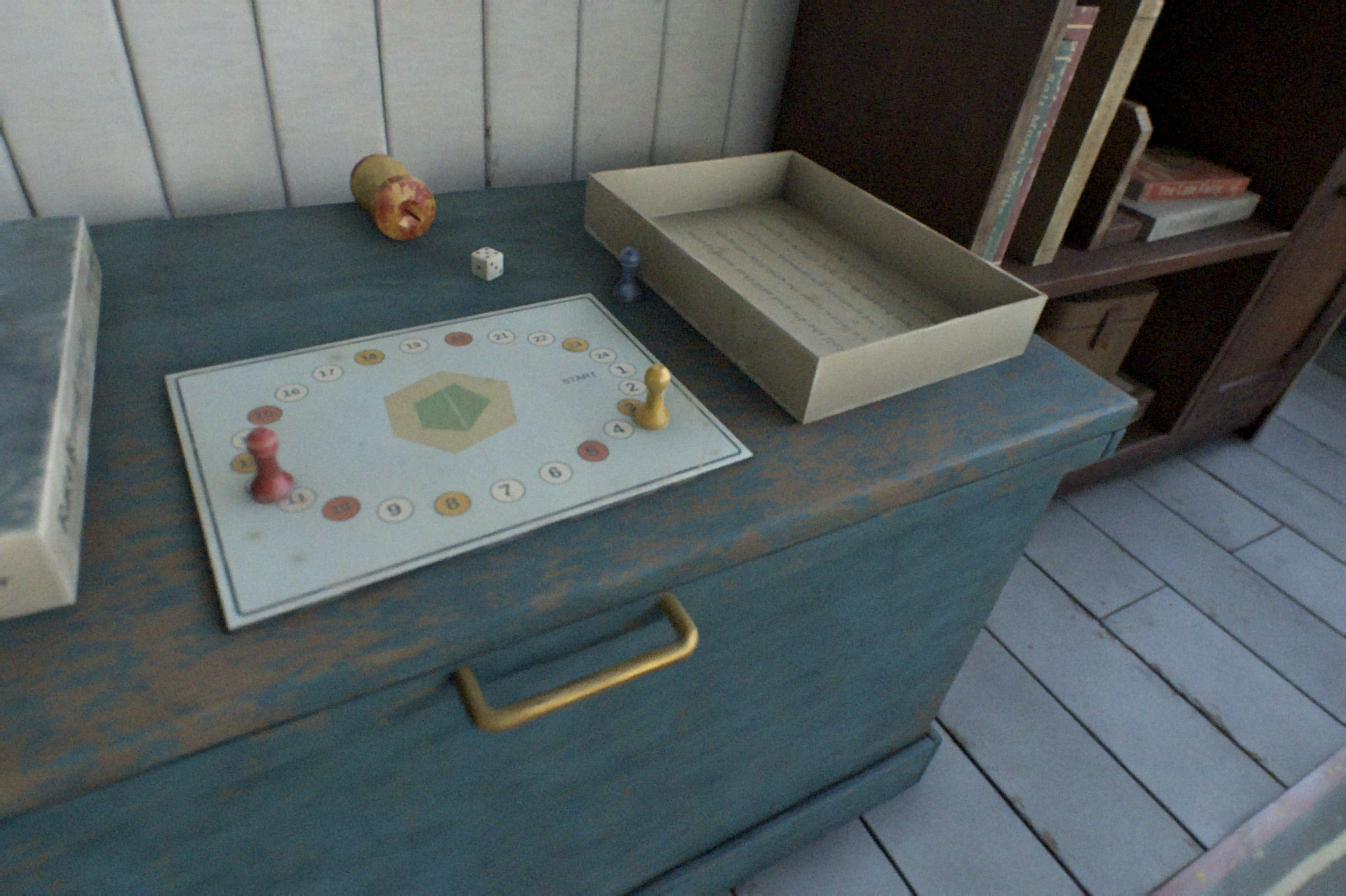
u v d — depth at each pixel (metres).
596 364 0.485
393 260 0.565
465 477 0.395
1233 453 1.347
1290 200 0.985
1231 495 1.255
